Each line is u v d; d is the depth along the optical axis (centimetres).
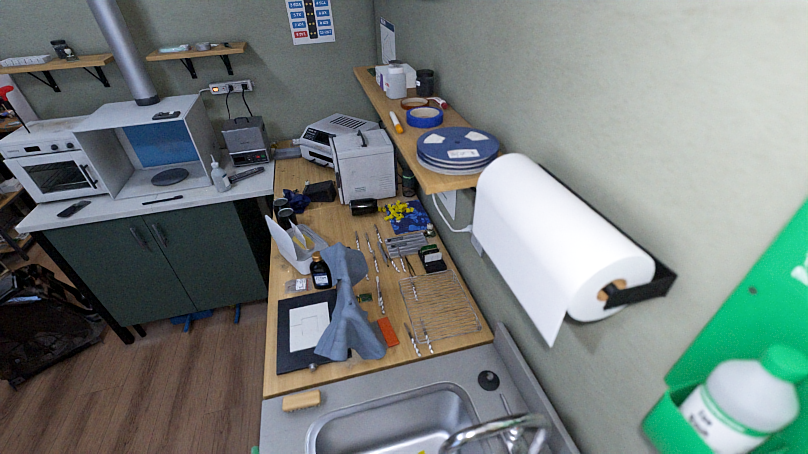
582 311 45.7
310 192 155.7
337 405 86.4
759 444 36.4
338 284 104.4
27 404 183.0
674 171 41.5
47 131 157.1
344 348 85.4
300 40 186.3
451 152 73.6
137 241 171.5
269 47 185.0
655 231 45.4
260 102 199.6
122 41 151.8
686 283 42.5
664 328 46.7
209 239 180.4
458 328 102.8
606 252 41.8
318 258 108.8
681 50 38.3
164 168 188.9
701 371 41.4
